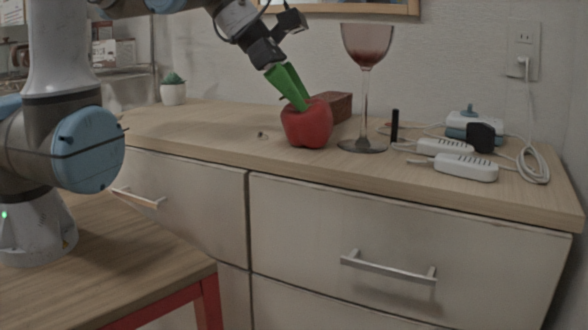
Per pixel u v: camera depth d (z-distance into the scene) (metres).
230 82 1.015
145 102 1.193
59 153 0.329
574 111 0.589
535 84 0.665
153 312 0.412
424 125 0.778
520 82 0.680
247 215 0.616
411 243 0.491
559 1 0.588
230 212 0.626
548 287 0.410
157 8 0.477
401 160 0.561
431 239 0.476
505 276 0.438
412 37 0.764
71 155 0.335
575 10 0.577
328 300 0.583
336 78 0.874
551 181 0.481
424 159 0.567
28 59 0.953
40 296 0.373
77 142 0.340
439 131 0.733
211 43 1.008
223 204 0.628
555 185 0.467
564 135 0.660
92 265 0.442
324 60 0.875
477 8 0.678
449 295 0.484
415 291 0.507
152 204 0.665
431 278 0.455
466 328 0.483
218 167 0.612
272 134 0.692
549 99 0.658
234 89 1.016
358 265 0.499
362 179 0.509
